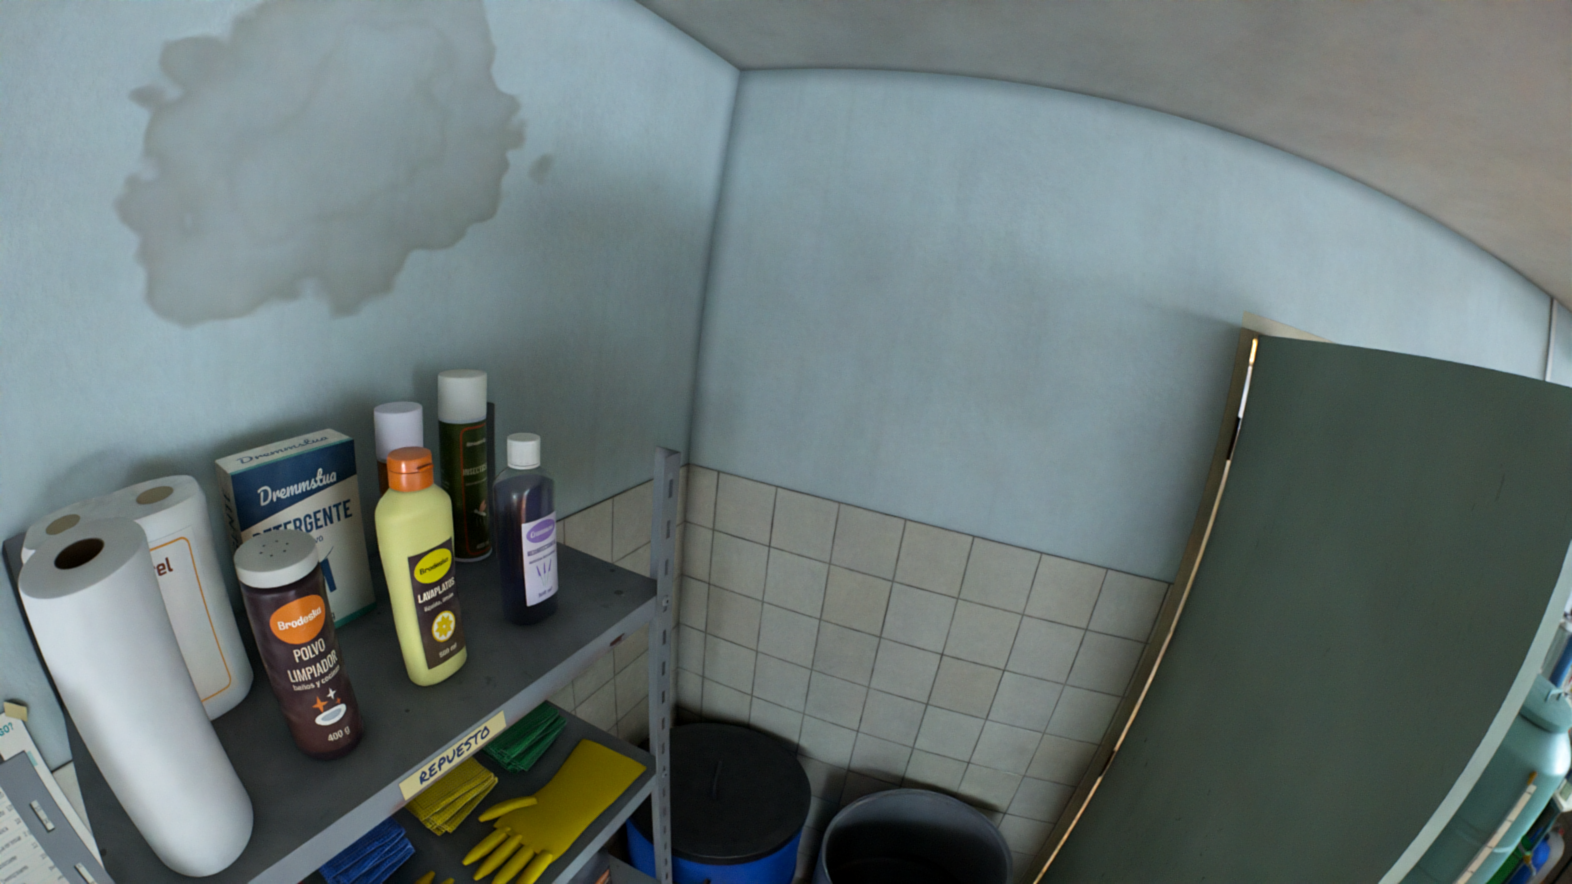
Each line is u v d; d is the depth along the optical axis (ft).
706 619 5.037
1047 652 4.053
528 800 2.162
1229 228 2.983
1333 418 2.039
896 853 4.828
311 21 1.098
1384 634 1.363
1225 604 2.912
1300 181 2.679
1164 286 3.250
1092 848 3.605
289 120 1.224
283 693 0.966
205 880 0.536
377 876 1.490
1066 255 3.439
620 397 3.696
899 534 4.254
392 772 1.121
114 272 0.766
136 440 0.978
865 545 4.365
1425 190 1.970
